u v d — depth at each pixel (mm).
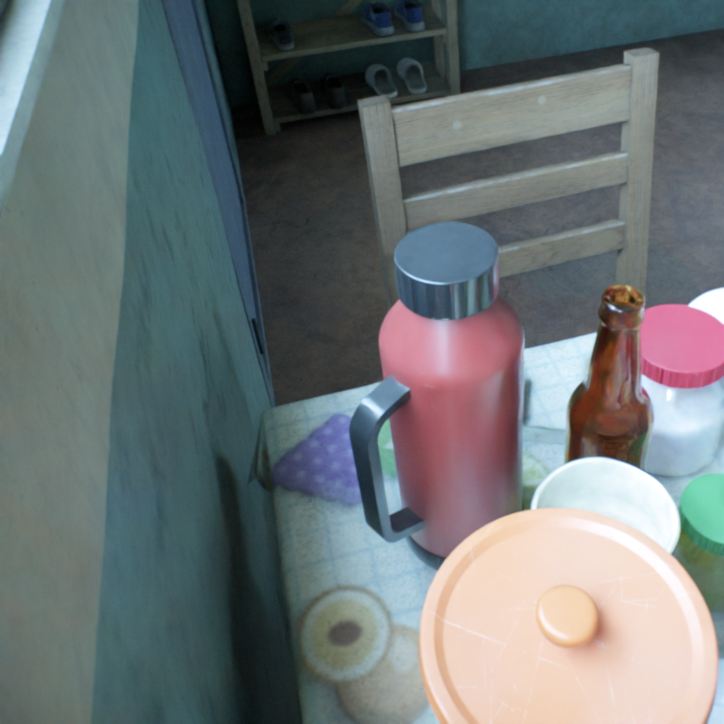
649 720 314
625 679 327
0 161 345
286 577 627
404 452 551
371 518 551
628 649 337
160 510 471
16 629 248
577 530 382
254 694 662
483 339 490
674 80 2982
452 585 362
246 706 612
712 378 613
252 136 2808
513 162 2583
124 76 681
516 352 506
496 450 538
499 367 495
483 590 360
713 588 568
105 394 406
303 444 724
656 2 3184
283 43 2632
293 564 631
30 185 354
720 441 704
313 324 2023
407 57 3047
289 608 608
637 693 323
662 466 667
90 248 434
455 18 2728
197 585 526
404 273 469
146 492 446
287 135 2801
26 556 267
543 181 1095
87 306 405
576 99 1048
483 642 342
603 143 2648
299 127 2841
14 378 289
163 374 566
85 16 556
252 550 855
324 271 2190
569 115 1057
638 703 320
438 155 1030
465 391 492
